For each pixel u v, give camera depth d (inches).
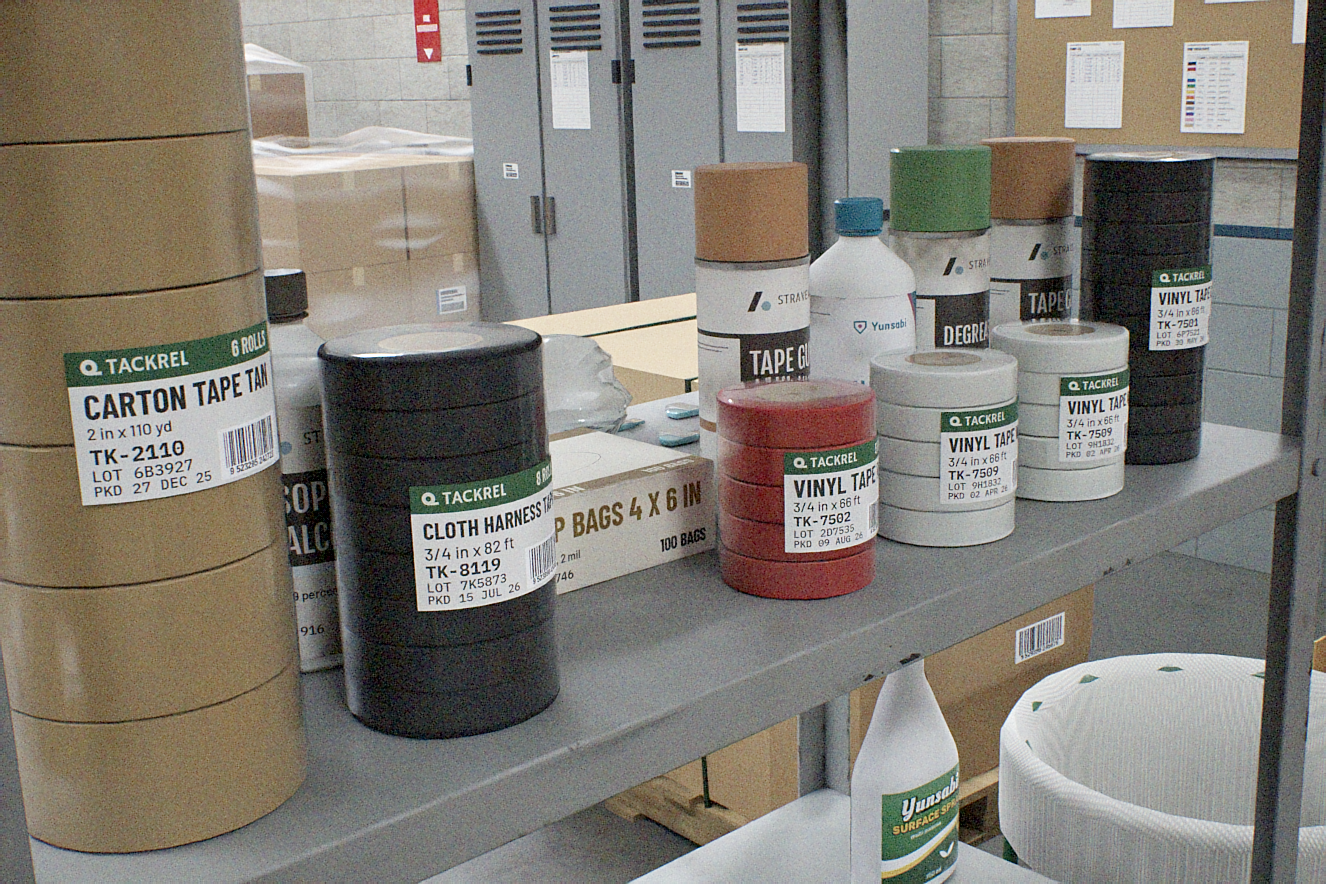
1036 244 40.55
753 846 52.98
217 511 20.71
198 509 20.51
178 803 21.12
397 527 23.64
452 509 23.55
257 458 21.25
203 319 20.17
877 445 30.61
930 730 48.79
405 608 23.95
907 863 48.63
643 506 32.02
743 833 53.89
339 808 22.31
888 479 33.37
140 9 18.95
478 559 23.86
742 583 30.60
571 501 30.76
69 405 19.59
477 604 24.02
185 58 19.48
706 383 34.94
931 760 48.70
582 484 31.51
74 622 20.32
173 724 20.87
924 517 33.00
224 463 20.68
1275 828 42.66
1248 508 38.64
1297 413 41.36
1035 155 40.02
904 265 36.59
